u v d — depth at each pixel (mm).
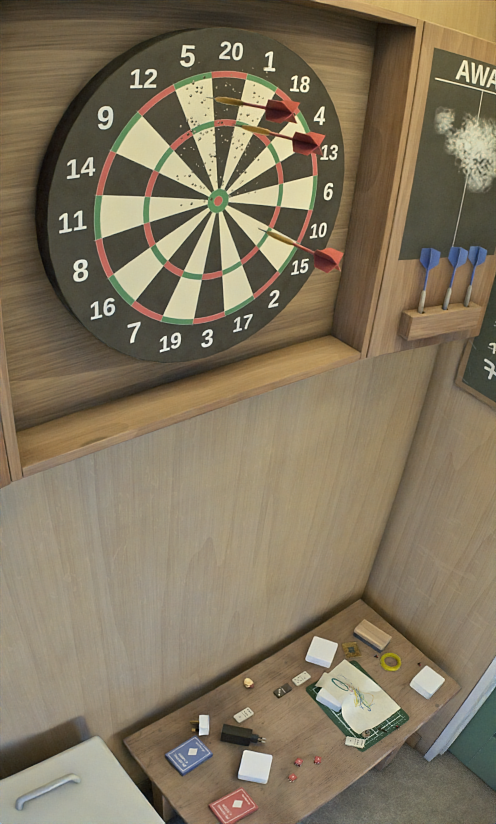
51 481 866
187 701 1524
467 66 788
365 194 906
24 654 1020
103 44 558
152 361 805
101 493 943
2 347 612
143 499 1012
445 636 1637
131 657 1242
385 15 666
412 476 1572
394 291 988
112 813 1036
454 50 759
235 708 1463
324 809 1703
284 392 1100
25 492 845
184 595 1241
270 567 1403
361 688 1533
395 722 1449
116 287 709
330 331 1071
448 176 902
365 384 1255
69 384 785
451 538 1522
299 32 693
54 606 1007
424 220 931
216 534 1197
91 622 1094
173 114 624
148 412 829
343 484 1415
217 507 1153
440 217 945
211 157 689
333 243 958
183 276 763
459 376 1346
